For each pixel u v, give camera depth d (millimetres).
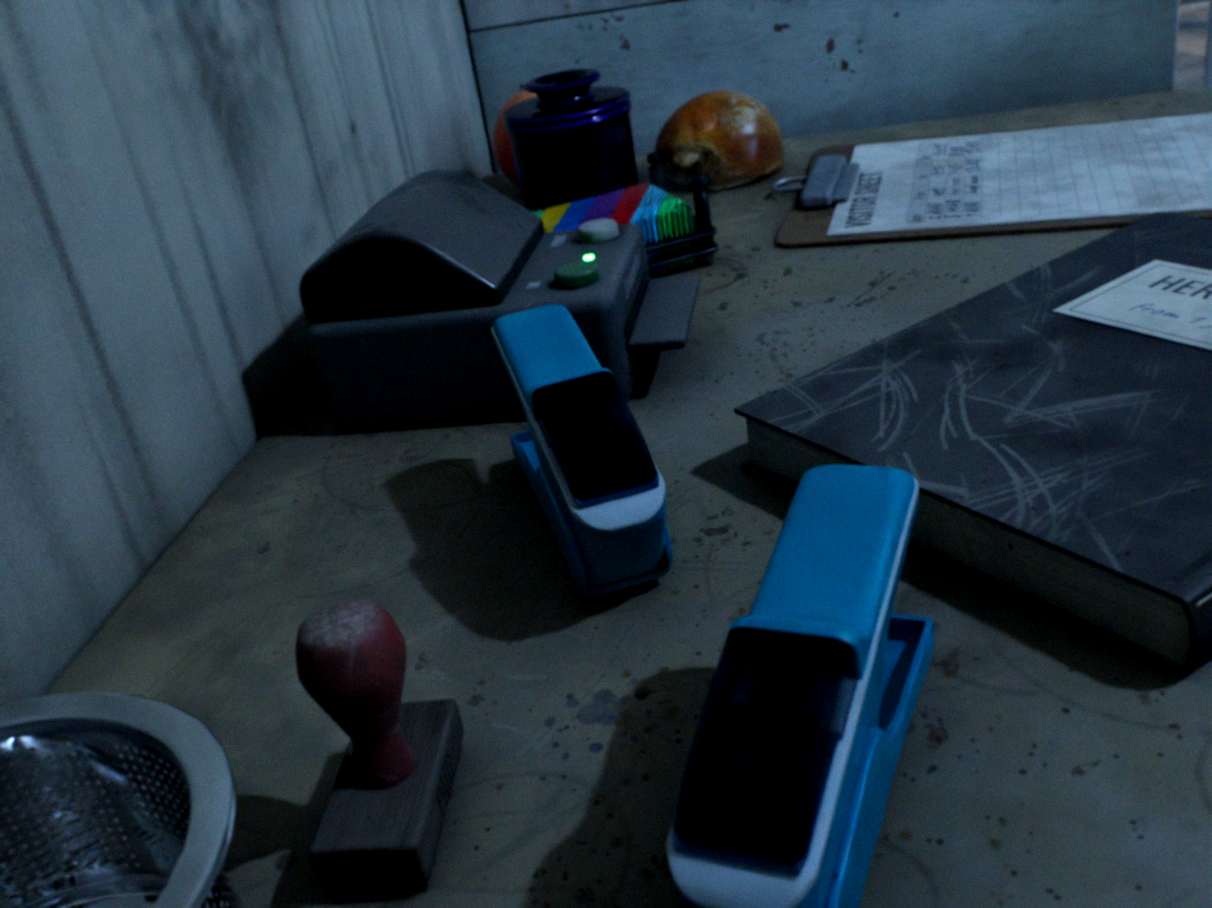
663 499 420
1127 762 342
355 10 819
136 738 322
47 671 472
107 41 538
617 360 584
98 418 514
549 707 406
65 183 502
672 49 1037
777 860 262
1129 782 335
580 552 437
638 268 642
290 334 694
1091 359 498
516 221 650
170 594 514
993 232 729
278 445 632
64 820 347
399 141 886
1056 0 969
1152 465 420
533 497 536
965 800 339
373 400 615
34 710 333
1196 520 387
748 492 509
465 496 548
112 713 325
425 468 580
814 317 664
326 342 603
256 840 372
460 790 377
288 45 715
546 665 427
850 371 526
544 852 348
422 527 529
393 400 613
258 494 585
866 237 755
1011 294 571
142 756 327
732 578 455
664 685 406
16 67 477
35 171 484
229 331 626
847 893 288
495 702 413
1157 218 627
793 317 669
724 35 1024
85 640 496
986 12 982
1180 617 361
